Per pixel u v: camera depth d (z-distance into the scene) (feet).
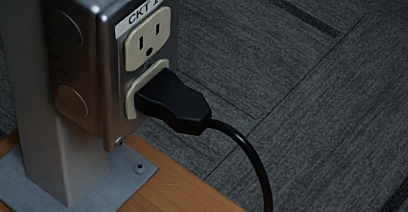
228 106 5.820
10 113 5.684
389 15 6.431
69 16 1.398
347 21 6.369
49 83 1.635
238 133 1.464
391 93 5.967
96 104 1.528
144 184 2.018
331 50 6.183
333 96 5.923
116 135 1.573
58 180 1.892
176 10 1.504
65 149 1.793
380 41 6.263
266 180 1.504
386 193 5.460
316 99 5.898
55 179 1.899
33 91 1.700
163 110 1.506
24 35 1.581
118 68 1.445
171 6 1.482
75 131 1.787
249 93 5.899
